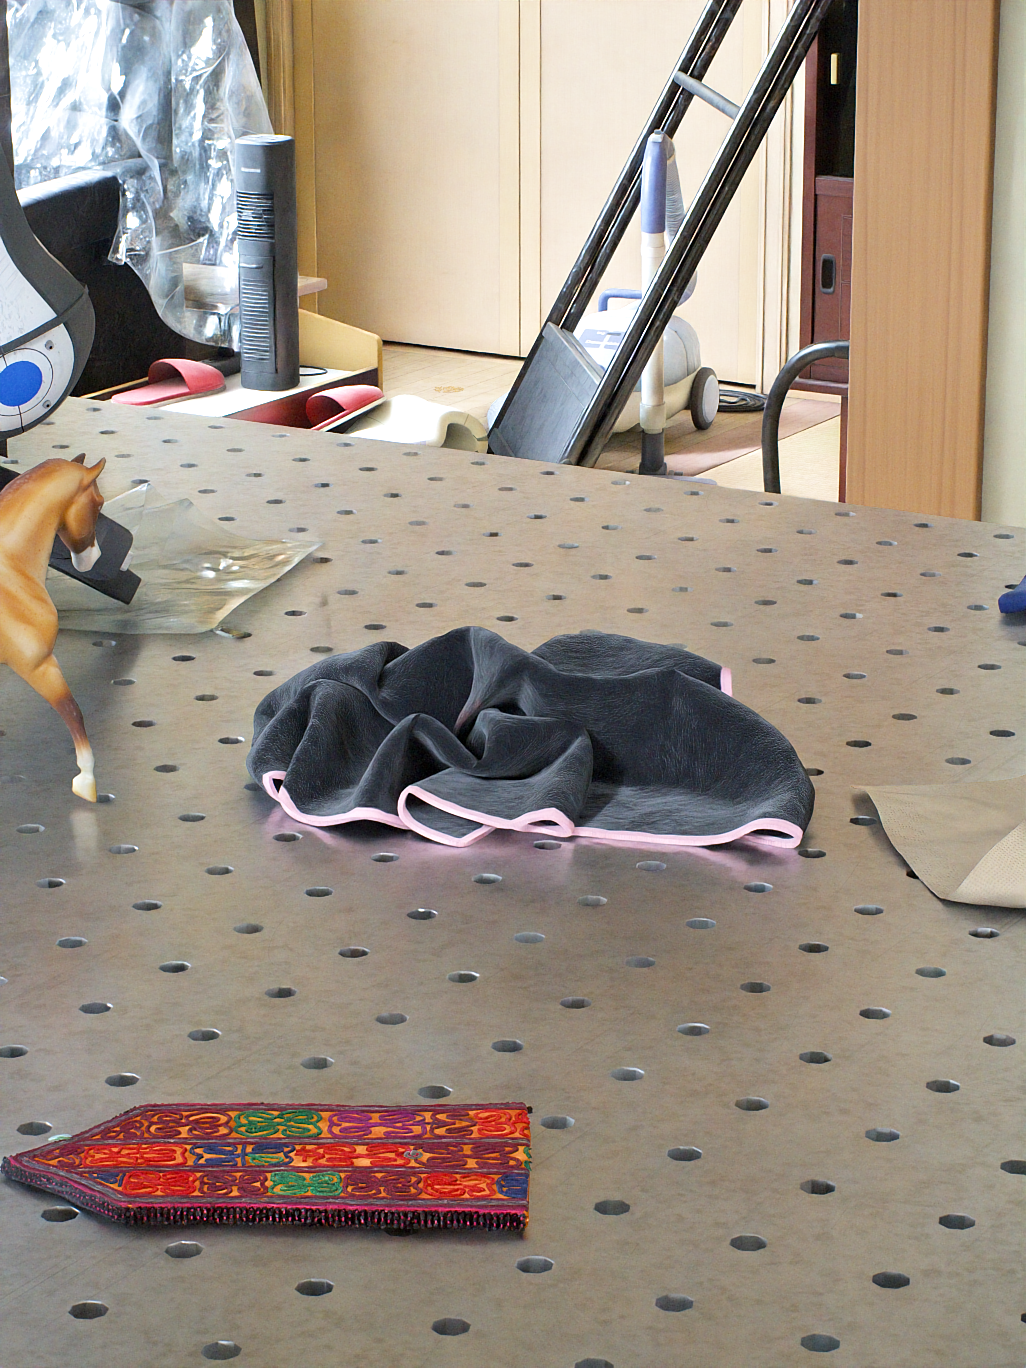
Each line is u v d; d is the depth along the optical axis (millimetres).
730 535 2031
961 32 2448
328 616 1865
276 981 1360
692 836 1513
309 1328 1081
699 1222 1153
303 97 7150
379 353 5791
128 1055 1289
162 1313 1091
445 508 2094
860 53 2492
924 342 2522
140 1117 1216
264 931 1412
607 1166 1195
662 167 5754
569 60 6810
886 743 1650
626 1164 1197
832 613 1869
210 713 1697
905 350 2531
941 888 1456
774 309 6683
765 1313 1090
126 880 1470
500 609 1877
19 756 1633
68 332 1558
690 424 6487
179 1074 1272
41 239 5545
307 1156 1186
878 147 2503
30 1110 1241
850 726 1676
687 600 1894
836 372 5677
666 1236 1143
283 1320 1086
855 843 1514
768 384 6730
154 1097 1252
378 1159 1184
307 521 2064
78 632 1835
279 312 5634
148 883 1467
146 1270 1120
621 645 1689
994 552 1992
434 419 5528
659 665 1662
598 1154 1205
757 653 1796
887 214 2512
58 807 1562
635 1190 1177
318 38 7100
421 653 1609
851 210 5595
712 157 6699
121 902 1445
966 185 2474
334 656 1627
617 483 2163
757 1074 1271
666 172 5765
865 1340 1073
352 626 1846
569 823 1514
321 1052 1292
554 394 5860
